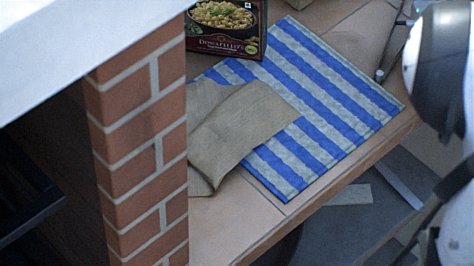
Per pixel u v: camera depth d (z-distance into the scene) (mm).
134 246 1098
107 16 758
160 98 933
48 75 753
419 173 1996
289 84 1479
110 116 891
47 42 726
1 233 1016
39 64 736
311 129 1429
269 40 1530
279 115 1428
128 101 897
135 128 936
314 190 1371
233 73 1489
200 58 1512
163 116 959
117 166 958
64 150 1034
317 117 1442
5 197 1043
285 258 1834
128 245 1085
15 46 704
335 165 1397
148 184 1027
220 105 1411
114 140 923
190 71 1496
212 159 1371
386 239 1928
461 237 807
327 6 1582
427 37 786
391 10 1579
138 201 1036
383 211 1941
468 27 776
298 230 1861
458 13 786
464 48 771
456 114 785
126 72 864
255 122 1407
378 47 1531
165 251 1166
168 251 1172
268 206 1354
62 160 1061
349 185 1967
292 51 1517
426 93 791
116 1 754
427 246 874
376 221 1927
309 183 1373
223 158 1373
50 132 1038
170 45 887
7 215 1397
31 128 1086
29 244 1369
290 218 1344
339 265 1867
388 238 1934
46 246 1359
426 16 801
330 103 1458
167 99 944
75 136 978
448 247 832
